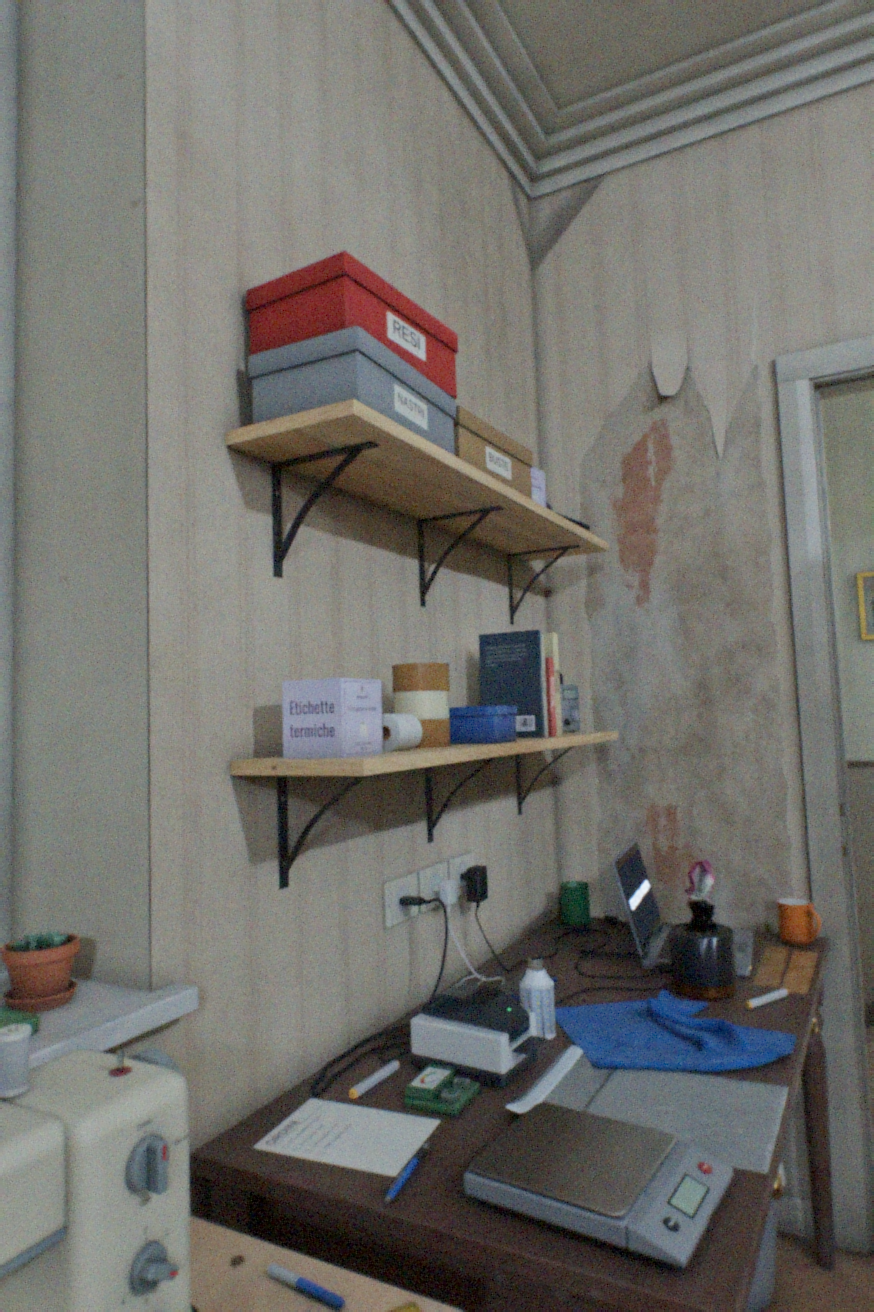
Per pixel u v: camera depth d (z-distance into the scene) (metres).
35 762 1.199
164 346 1.163
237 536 1.270
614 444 2.360
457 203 2.065
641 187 2.361
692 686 2.222
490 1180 0.941
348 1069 1.332
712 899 2.169
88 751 1.147
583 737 1.912
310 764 1.150
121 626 1.128
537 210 2.514
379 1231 0.947
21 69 1.303
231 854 1.213
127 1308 0.603
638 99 2.271
